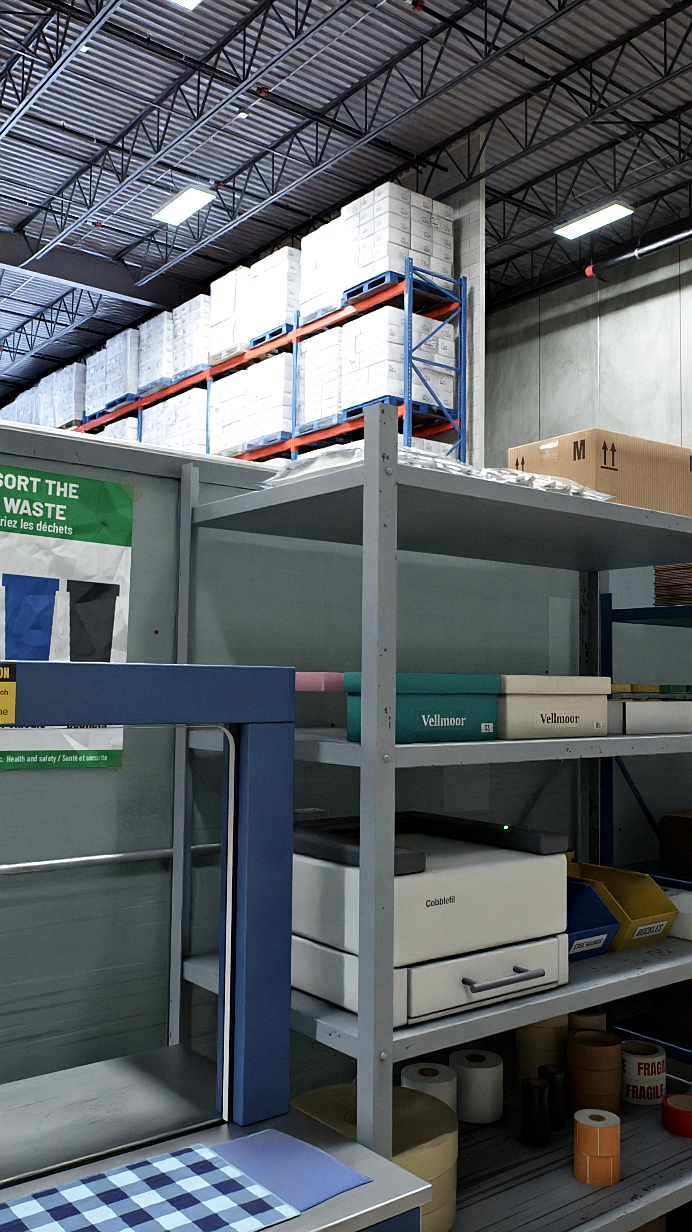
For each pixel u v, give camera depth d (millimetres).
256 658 2010
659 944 1971
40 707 1271
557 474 2133
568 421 18383
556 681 1737
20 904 1704
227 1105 1440
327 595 2123
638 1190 1793
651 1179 1833
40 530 1753
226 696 1435
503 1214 1706
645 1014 2630
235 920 1454
